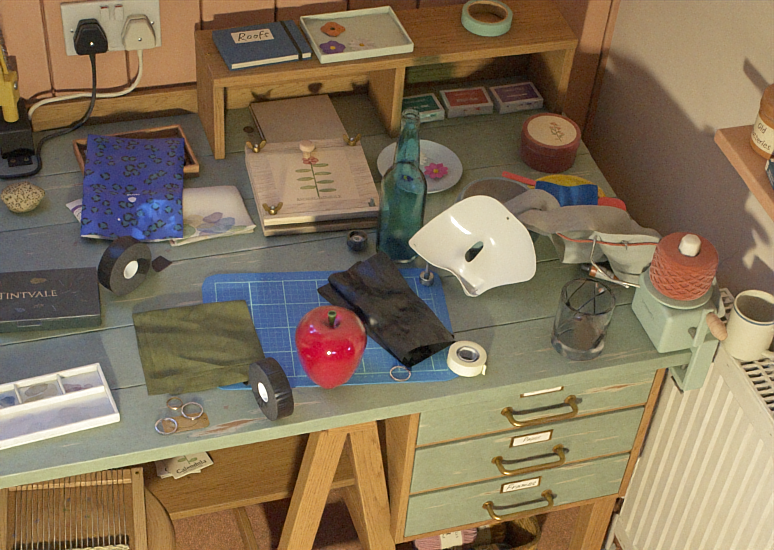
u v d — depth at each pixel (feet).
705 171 7.579
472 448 7.040
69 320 6.500
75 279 6.644
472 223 6.873
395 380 6.518
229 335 6.587
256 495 8.279
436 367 6.604
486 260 6.912
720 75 7.243
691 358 6.854
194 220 7.077
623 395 7.106
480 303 6.925
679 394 7.662
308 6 7.487
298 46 7.203
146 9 7.160
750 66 6.960
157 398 6.322
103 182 7.120
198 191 7.157
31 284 6.594
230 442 6.259
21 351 6.425
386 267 6.891
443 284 6.987
